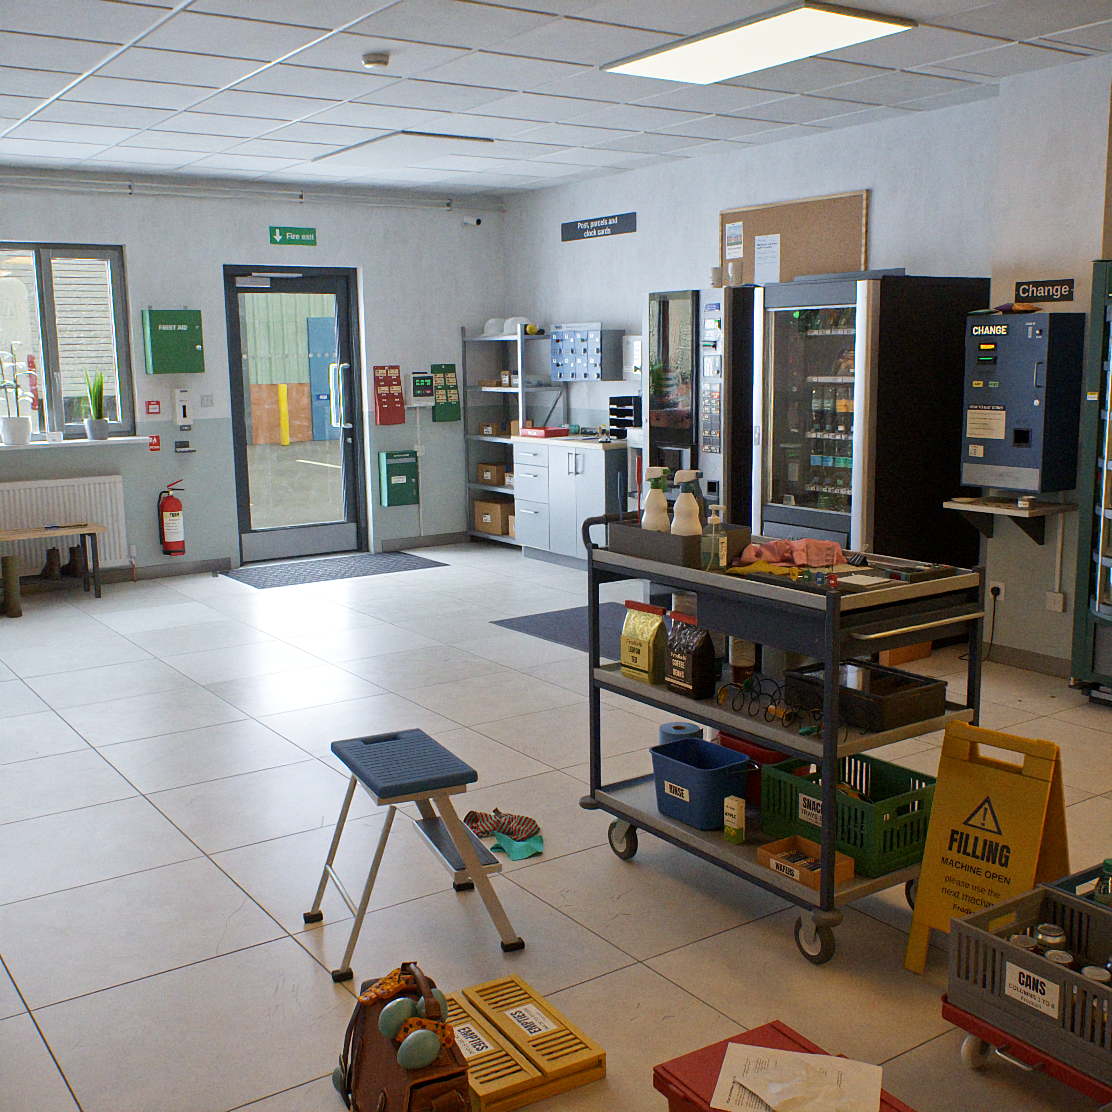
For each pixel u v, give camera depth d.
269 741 4.990
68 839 4.015
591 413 9.155
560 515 8.702
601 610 7.320
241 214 8.673
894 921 3.350
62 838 4.024
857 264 6.927
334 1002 2.983
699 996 2.981
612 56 5.123
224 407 8.783
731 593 3.150
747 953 3.188
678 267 8.188
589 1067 2.648
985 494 5.966
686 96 5.975
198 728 5.182
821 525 6.085
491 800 4.296
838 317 6.156
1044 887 2.767
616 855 3.815
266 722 5.245
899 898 3.487
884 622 2.975
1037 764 2.919
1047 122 5.494
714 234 7.872
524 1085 2.552
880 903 3.458
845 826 3.205
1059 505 5.557
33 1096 2.624
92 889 3.636
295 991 3.037
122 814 4.225
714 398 6.779
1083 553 5.156
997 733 3.018
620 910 3.443
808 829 3.310
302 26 4.583
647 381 7.238
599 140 7.210
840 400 6.166
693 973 3.091
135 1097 2.615
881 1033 2.809
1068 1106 2.530
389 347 9.439
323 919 3.419
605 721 5.179
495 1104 2.525
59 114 6.155
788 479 6.499
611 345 8.669
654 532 3.443
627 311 8.678
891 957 3.155
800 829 3.335
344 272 9.248
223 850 3.904
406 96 5.861
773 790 3.414
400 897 3.548
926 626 2.981
